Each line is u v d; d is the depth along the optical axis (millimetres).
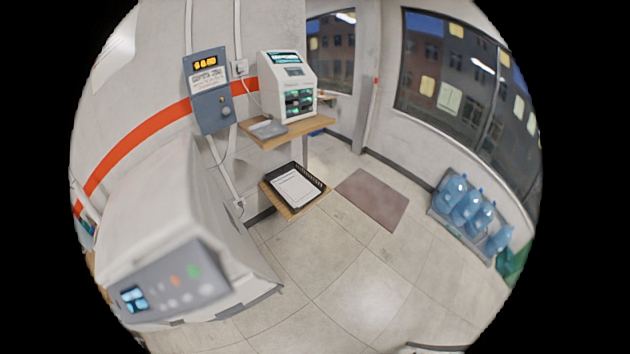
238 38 379
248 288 342
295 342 427
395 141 1509
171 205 169
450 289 429
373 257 893
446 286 476
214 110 431
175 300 98
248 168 837
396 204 1257
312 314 603
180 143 361
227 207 661
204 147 577
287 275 830
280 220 1193
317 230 1117
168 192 191
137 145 289
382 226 1092
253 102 642
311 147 2098
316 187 906
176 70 292
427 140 1147
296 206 795
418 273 691
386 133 1567
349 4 812
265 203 1112
